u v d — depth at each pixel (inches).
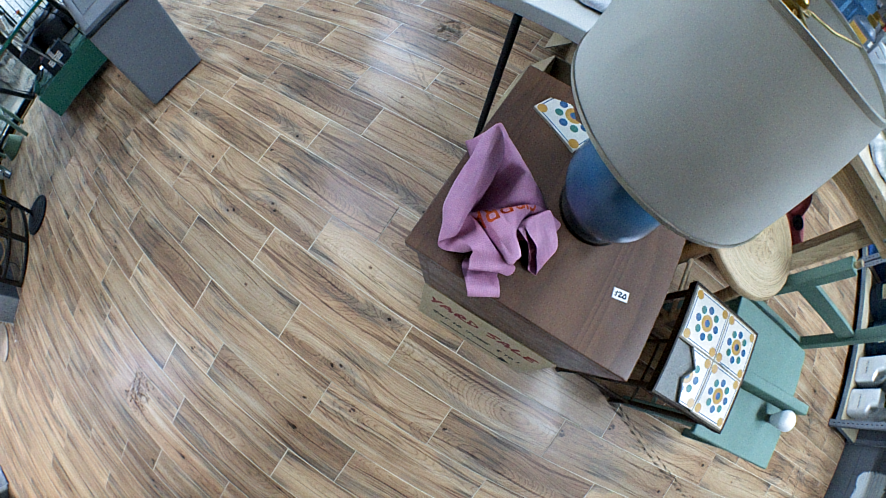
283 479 38.49
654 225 15.32
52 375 40.05
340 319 43.98
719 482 35.99
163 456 38.22
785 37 3.51
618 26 7.98
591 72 9.73
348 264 45.70
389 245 46.24
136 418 39.53
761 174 6.14
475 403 41.30
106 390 40.34
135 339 42.83
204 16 60.54
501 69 31.33
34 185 51.56
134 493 35.73
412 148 49.65
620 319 19.77
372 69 53.50
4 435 33.37
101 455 36.96
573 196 17.53
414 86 52.43
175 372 41.81
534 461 39.18
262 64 54.84
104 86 57.54
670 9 5.81
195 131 51.71
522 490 38.17
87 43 42.60
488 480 38.69
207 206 48.07
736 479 35.69
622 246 20.88
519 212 18.11
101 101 56.18
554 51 54.55
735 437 23.02
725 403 20.05
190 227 47.33
